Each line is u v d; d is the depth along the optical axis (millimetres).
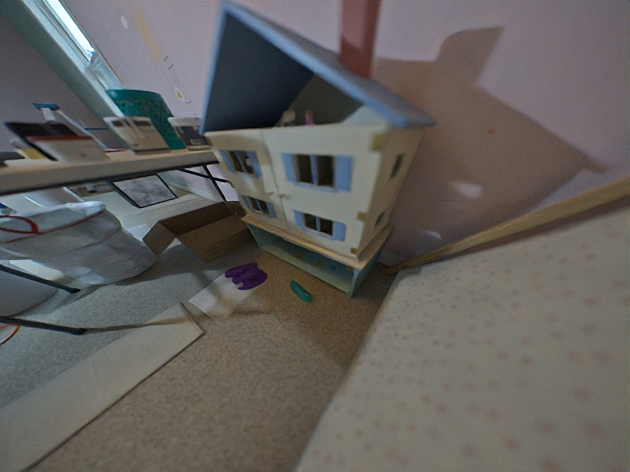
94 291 819
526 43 290
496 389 212
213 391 486
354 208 375
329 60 275
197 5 559
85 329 648
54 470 379
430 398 255
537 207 423
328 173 664
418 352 333
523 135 359
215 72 340
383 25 365
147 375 518
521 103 333
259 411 448
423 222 628
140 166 483
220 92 394
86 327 664
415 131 359
